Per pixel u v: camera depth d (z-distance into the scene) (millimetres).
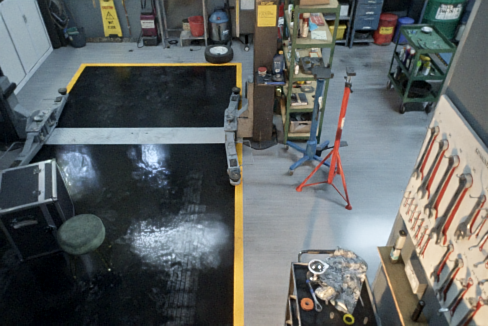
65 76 6154
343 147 4716
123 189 4223
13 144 4680
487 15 1490
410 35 5028
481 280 1404
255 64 4177
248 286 3310
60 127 5115
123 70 6291
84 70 6300
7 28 5585
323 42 3989
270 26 3921
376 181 4259
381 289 2605
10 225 3267
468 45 1603
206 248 3612
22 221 3304
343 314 2227
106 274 3425
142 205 4039
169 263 3496
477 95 1541
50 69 6333
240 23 7065
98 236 3200
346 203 4018
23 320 3127
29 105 5525
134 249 3620
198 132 4964
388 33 6683
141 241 3688
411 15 6980
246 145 4772
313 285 2366
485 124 1492
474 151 1508
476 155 1495
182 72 6224
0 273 3458
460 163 1602
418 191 1903
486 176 1437
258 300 3213
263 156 4612
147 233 3759
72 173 4432
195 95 5689
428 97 5146
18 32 5860
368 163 4486
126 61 6529
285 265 3462
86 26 7126
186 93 5735
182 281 3357
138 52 6783
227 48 6549
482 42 1515
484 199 1440
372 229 3758
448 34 6533
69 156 4662
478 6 1542
